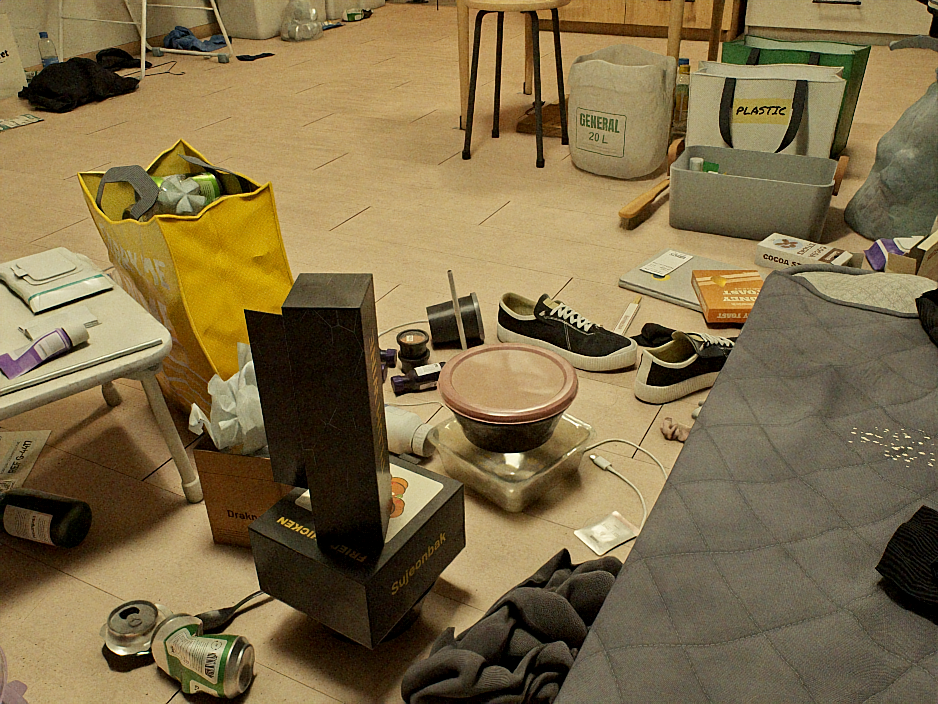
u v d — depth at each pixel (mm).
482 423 1129
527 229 2076
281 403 920
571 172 2432
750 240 1983
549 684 904
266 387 916
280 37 4374
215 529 1137
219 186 1338
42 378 1003
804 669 629
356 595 877
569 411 1400
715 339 1433
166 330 1110
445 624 1021
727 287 1674
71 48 3772
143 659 988
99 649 1002
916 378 963
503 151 2618
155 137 2853
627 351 1480
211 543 1153
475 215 2165
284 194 2337
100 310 1165
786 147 2142
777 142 2139
